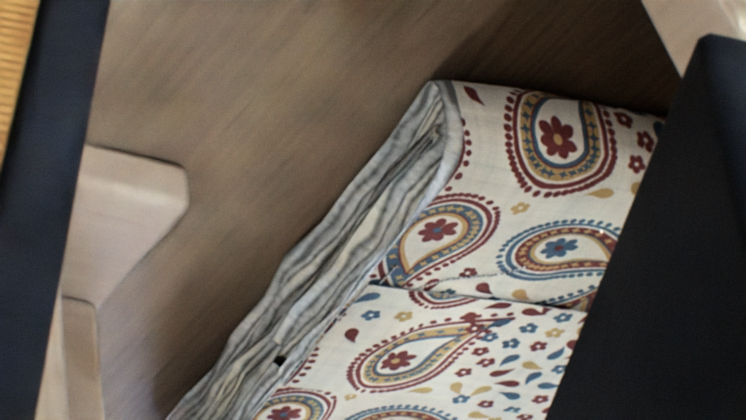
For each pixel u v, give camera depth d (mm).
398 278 503
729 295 58
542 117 480
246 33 462
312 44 468
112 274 511
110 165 484
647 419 63
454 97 473
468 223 486
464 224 487
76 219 489
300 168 509
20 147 52
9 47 54
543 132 477
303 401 550
